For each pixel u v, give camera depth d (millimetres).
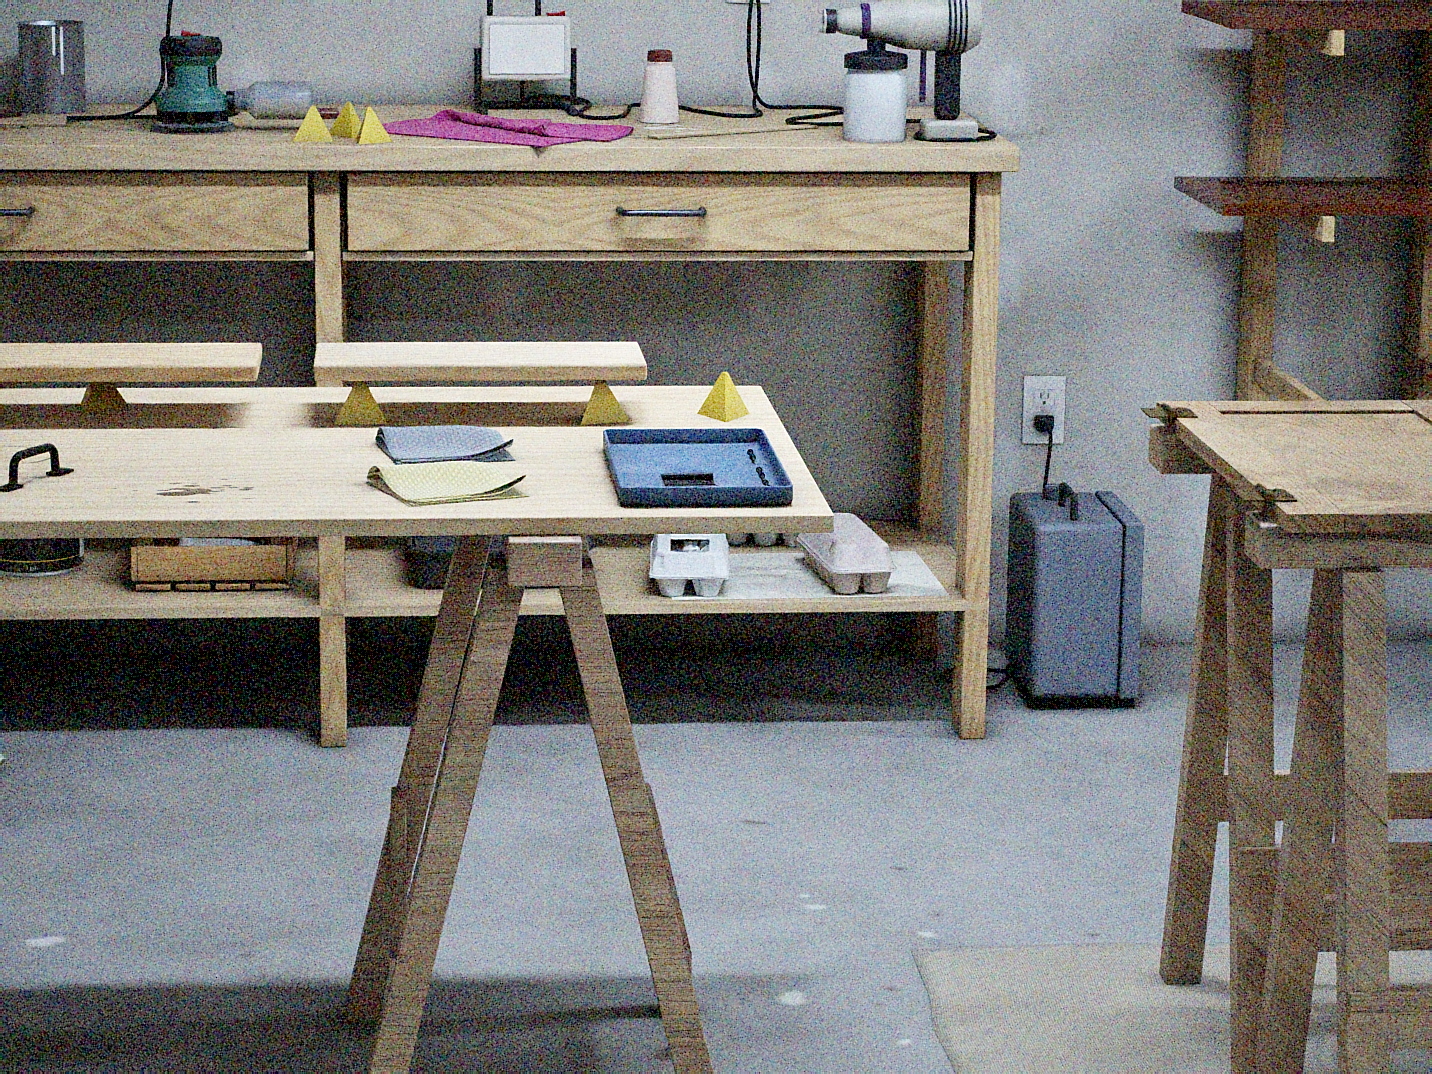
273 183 4983
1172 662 5732
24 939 4338
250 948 4316
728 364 5690
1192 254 5717
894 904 4511
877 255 5093
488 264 5619
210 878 4580
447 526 3328
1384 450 3719
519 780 5032
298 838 4753
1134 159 5673
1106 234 5697
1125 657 5414
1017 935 4399
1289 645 5852
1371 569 3432
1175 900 4174
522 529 3335
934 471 5657
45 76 5325
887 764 5135
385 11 5516
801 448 5732
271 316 5607
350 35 5519
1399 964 4306
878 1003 4154
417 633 5744
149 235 4984
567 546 3317
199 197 4978
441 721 3994
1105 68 5636
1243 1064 3858
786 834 4797
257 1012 4099
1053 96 5639
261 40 5509
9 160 4924
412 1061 3952
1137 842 4781
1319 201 5286
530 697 5473
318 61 5524
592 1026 4067
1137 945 4362
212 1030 4039
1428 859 3875
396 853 3804
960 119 5127
